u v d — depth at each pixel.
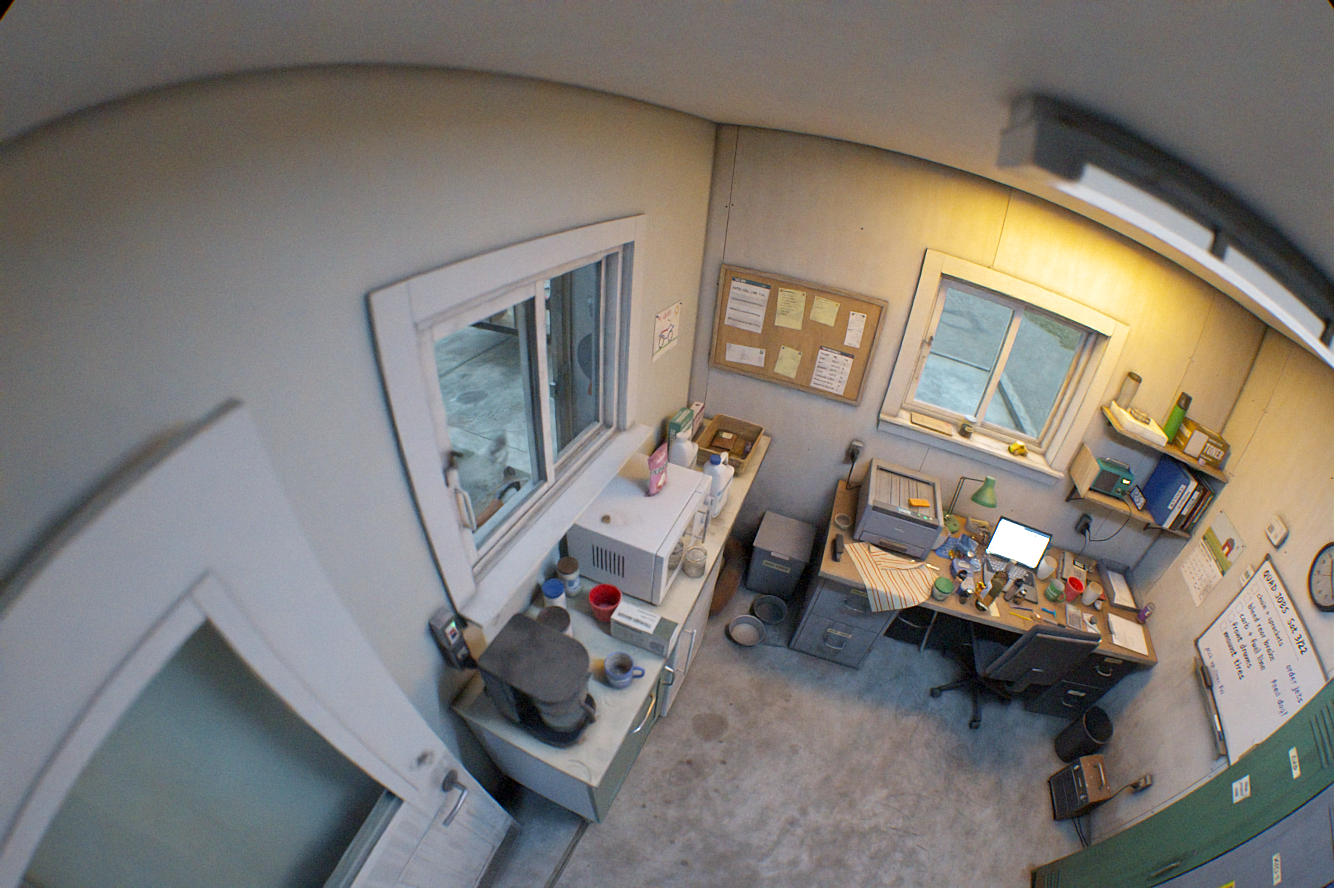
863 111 0.853
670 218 1.714
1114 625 1.666
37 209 0.128
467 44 0.473
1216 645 1.083
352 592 0.801
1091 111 0.302
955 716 2.075
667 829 1.636
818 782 1.829
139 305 0.313
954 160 1.290
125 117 0.188
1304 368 0.761
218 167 0.346
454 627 1.097
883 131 1.100
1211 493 1.383
